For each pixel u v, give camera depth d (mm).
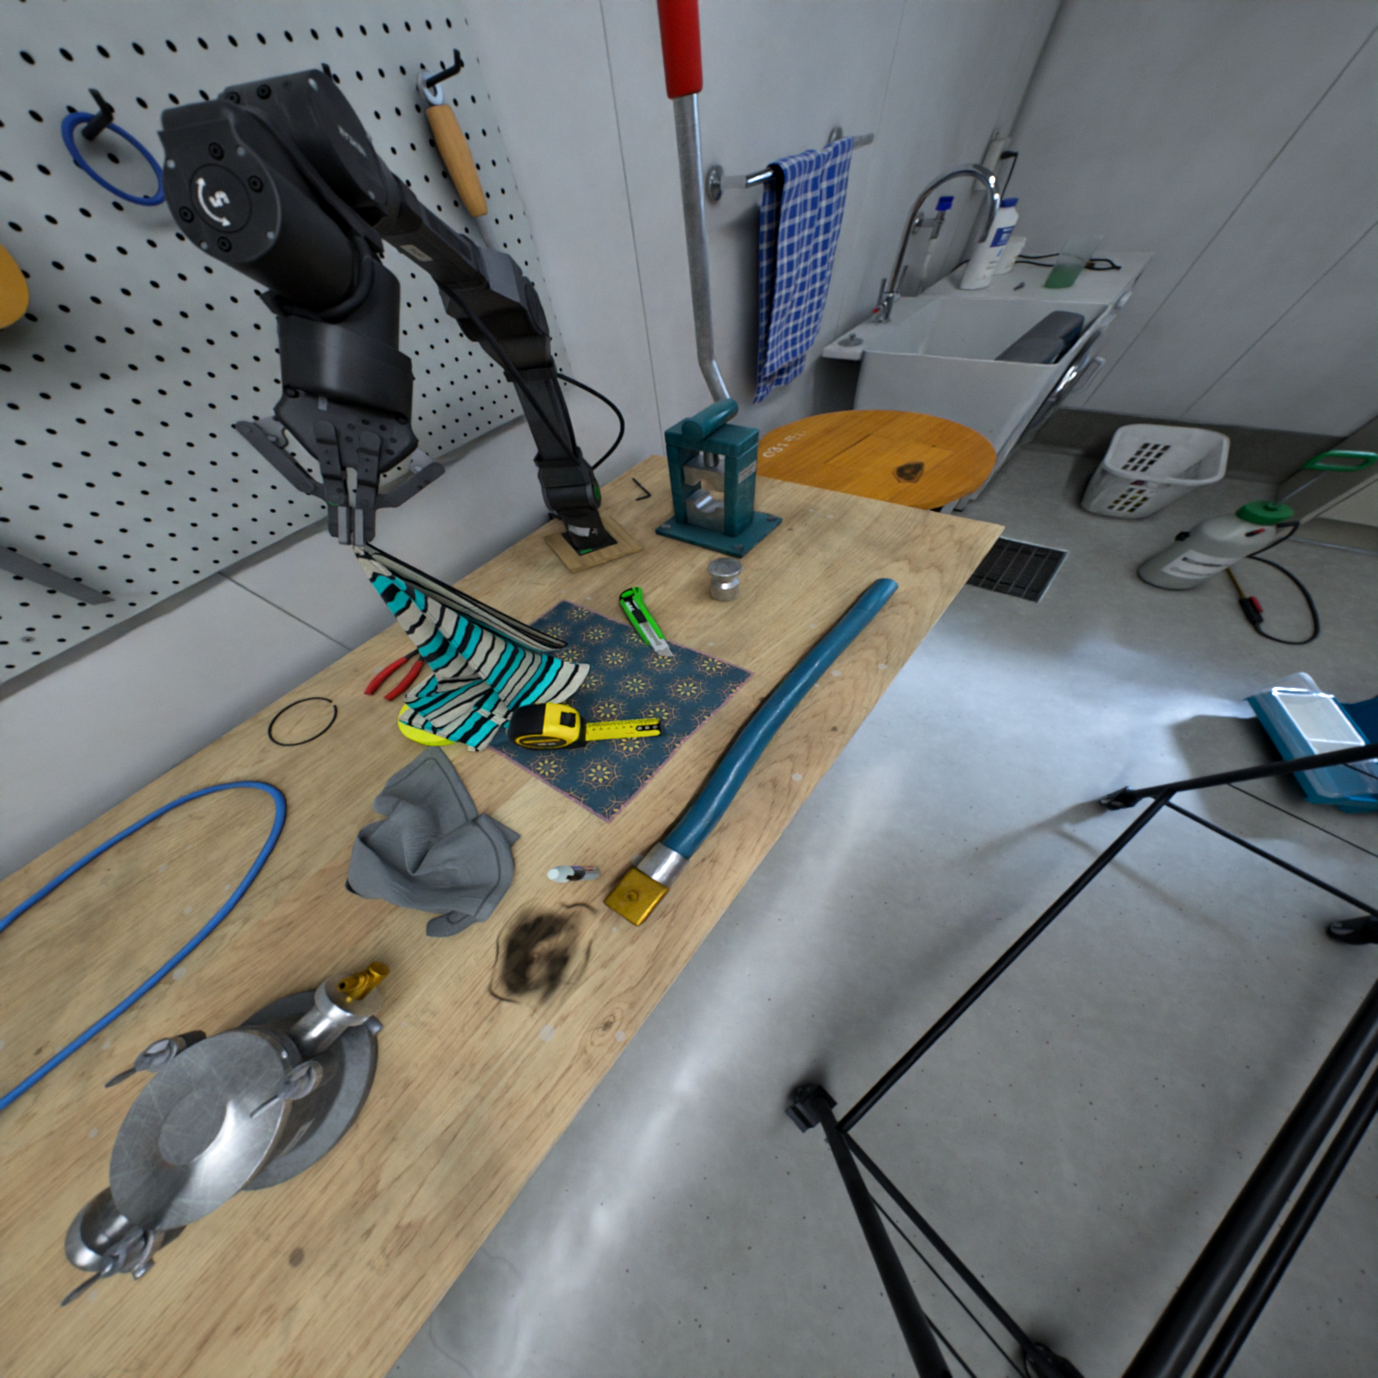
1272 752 1289
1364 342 1559
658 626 713
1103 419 2088
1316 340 1606
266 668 707
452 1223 351
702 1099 983
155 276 409
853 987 1071
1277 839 1159
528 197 609
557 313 730
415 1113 393
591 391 598
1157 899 1110
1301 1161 384
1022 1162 879
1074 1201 843
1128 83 1379
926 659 1611
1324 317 1557
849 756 1422
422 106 472
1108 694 1452
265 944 491
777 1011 1060
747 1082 992
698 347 594
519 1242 888
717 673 644
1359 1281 759
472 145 519
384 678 700
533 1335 819
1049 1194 852
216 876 544
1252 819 1192
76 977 492
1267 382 1747
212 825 586
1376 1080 764
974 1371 748
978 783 1327
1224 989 998
